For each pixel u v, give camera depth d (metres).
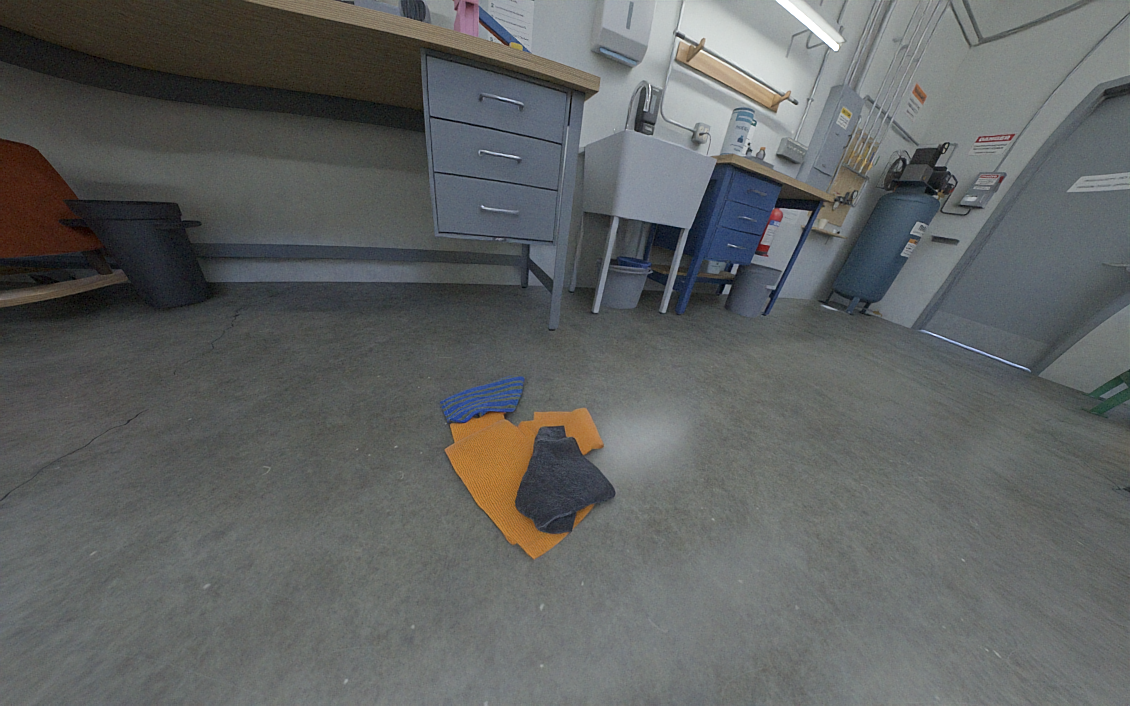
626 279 1.554
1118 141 1.623
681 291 1.669
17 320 0.720
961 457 0.795
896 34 1.744
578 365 0.991
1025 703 0.305
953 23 1.851
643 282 1.642
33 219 0.685
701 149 1.757
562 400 0.799
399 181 1.306
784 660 0.338
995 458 0.811
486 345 1.027
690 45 1.386
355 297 1.268
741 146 1.253
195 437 0.497
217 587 0.313
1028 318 2.012
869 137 2.100
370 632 0.314
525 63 0.681
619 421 0.752
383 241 1.418
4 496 0.346
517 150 0.815
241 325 0.902
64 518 0.335
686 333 1.450
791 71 1.659
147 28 0.564
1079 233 1.755
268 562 0.353
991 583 0.441
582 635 0.347
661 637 0.354
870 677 0.321
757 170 1.311
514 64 0.675
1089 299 1.741
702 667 0.328
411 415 0.660
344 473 0.499
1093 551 0.524
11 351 0.603
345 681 0.271
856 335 2.006
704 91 1.563
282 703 0.244
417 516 0.454
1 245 0.636
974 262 2.293
